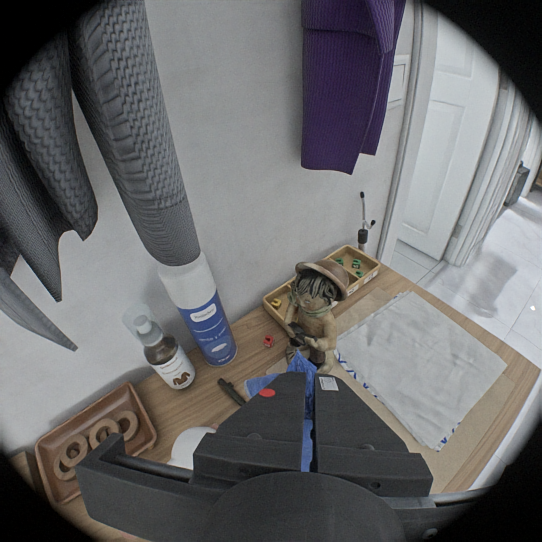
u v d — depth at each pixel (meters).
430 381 0.361
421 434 0.315
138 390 0.408
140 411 0.371
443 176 1.322
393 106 0.433
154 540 0.075
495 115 1.005
